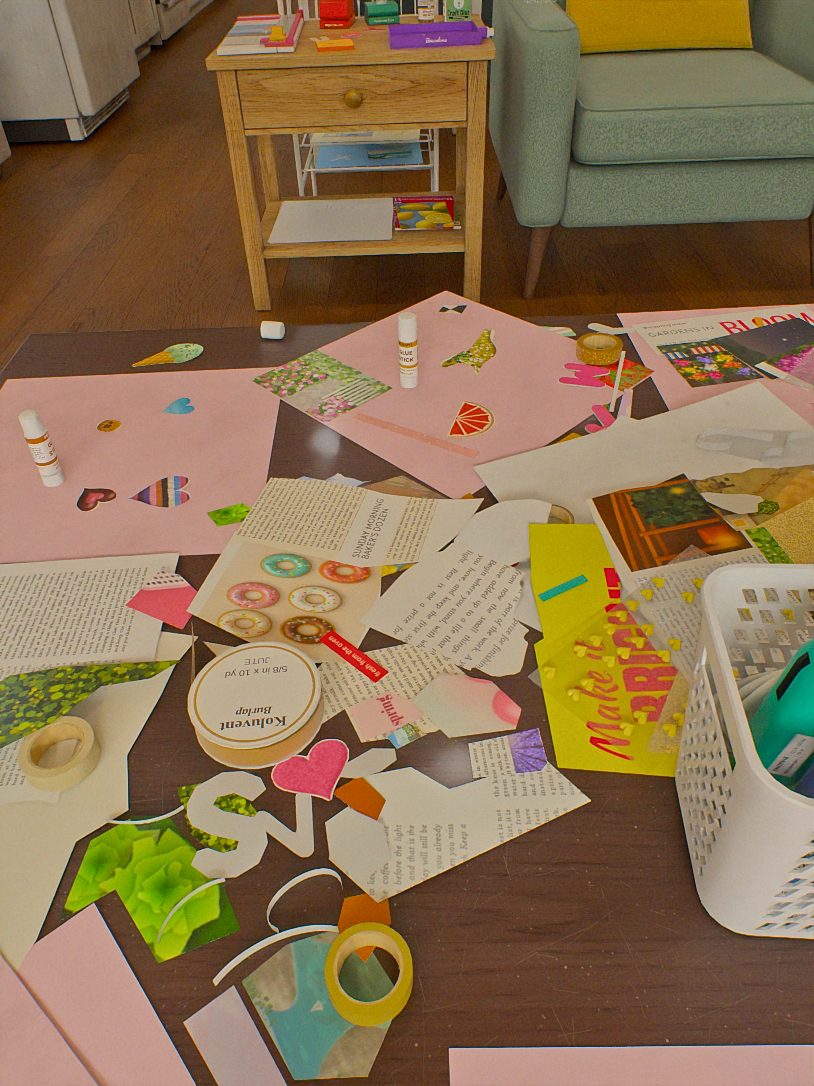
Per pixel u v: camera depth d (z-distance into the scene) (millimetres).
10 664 556
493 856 443
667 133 1742
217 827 460
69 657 559
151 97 3877
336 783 478
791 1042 370
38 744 494
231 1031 381
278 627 576
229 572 622
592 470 699
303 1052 373
